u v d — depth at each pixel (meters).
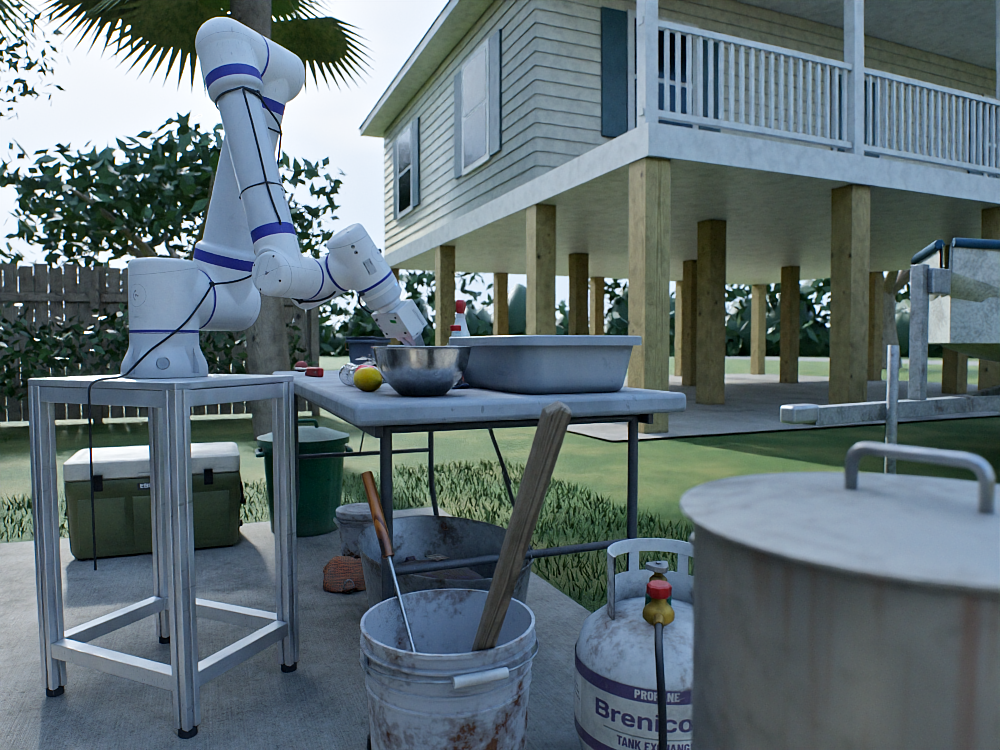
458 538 2.326
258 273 1.547
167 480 1.462
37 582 1.642
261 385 1.688
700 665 0.521
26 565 2.660
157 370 1.613
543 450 0.862
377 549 2.240
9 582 2.463
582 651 1.303
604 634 1.276
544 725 1.553
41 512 1.623
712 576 0.496
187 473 1.475
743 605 0.460
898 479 0.598
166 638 1.969
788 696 0.429
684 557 1.393
